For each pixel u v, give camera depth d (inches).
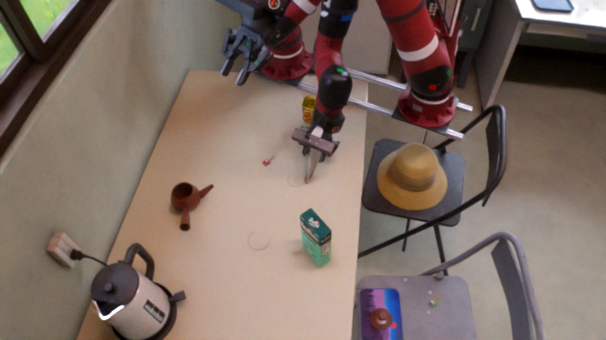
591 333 66.42
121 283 37.58
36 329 36.91
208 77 67.39
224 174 55.61
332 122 47.71
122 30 48.00
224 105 63.36
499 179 50.23
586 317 68.15
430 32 39.78
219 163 56.75
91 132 44.05
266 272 47.18
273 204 52.54
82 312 44.34
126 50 49.39
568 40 105.19
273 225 50.76
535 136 93.08
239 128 60.41
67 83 39.29
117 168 49.93
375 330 52.03
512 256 45.25
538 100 99.94
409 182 61.13
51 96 37.20
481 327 68.58
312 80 65.89
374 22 92.85
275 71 64.62
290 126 60.24
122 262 39.11
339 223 50.57
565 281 72.38
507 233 45.99
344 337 42.52
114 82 47.57
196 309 44.85
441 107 56.72
